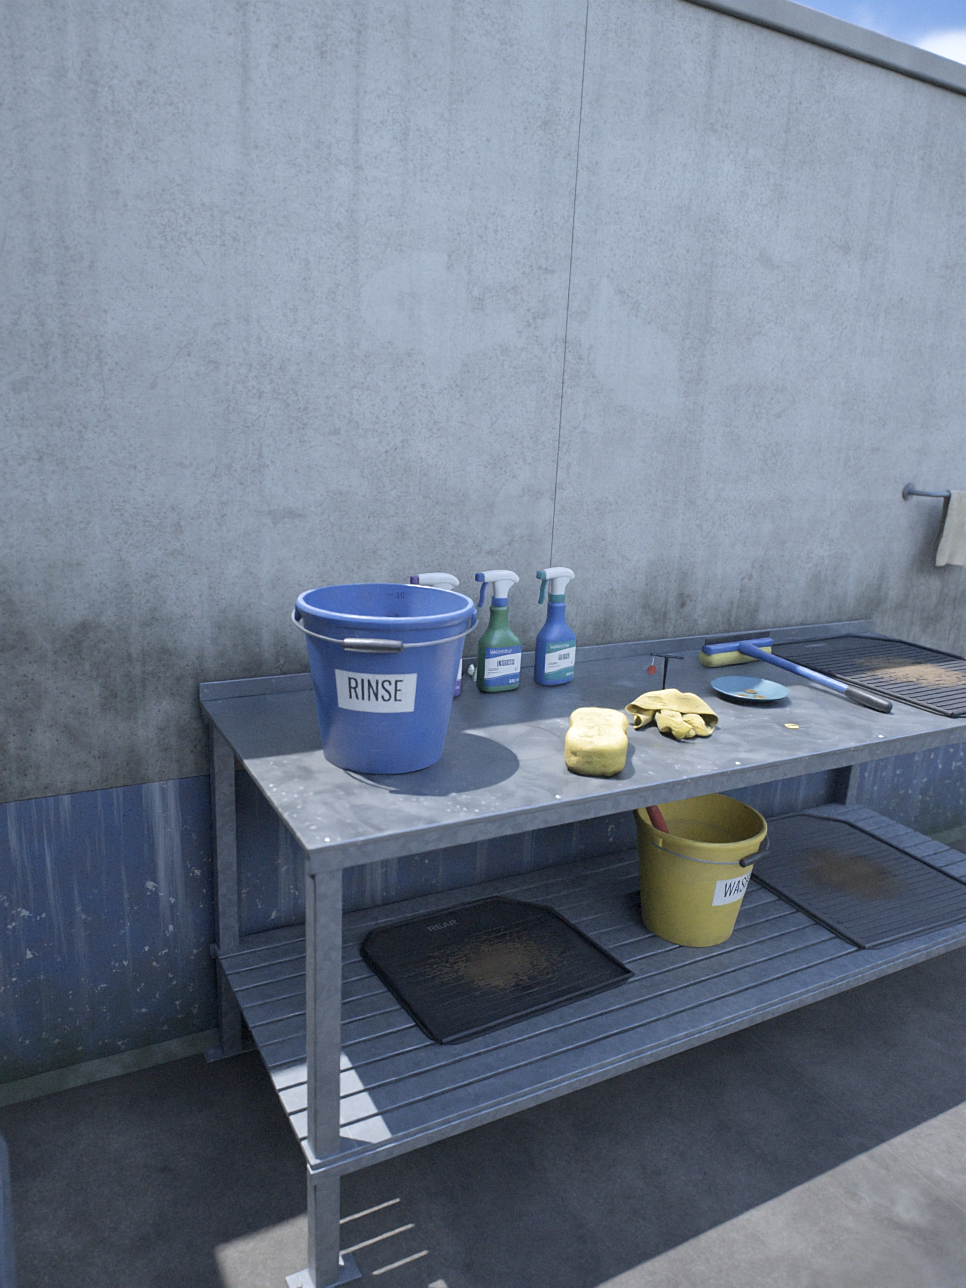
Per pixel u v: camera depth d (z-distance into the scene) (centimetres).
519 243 185.3
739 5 193.4
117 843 176.5
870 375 241.6
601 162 189.4
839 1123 182.2
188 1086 183.7
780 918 208.3
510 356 190.6
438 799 137.1
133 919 181.9
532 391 195.1
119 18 143.5
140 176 150.5
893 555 263.8
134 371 157.5
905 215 233.6
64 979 178.1
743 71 200.2
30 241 145.4
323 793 137.2
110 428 157.9
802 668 205.7
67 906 174.9
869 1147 176.3
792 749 165.5
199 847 184.8
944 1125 182.7
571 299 194.1
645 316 203.9
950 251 244.6
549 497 203.6
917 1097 190.2
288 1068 153.8
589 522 210.4
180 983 190.2
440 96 170.5
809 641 246.7
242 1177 162.7
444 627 139.7
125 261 152.6
